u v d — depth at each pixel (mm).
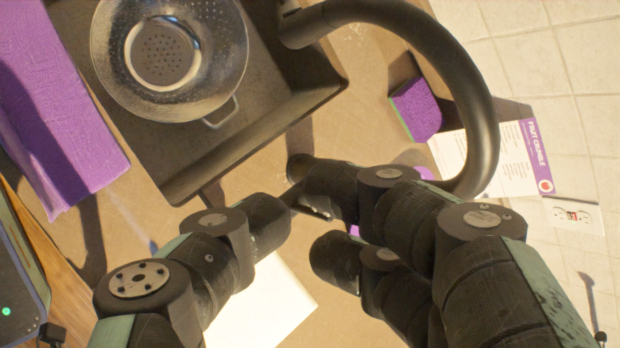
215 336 633
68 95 508
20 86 478
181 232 141
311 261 166
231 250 138
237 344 651
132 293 103
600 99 525
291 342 696
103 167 534
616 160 554
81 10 699
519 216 101
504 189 736
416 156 787
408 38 302
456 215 105
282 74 884
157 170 789
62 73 503
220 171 669
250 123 862
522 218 100
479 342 68
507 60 622
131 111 635
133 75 736
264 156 649
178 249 128
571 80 548
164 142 791
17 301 1038
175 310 104
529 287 74
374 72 729
